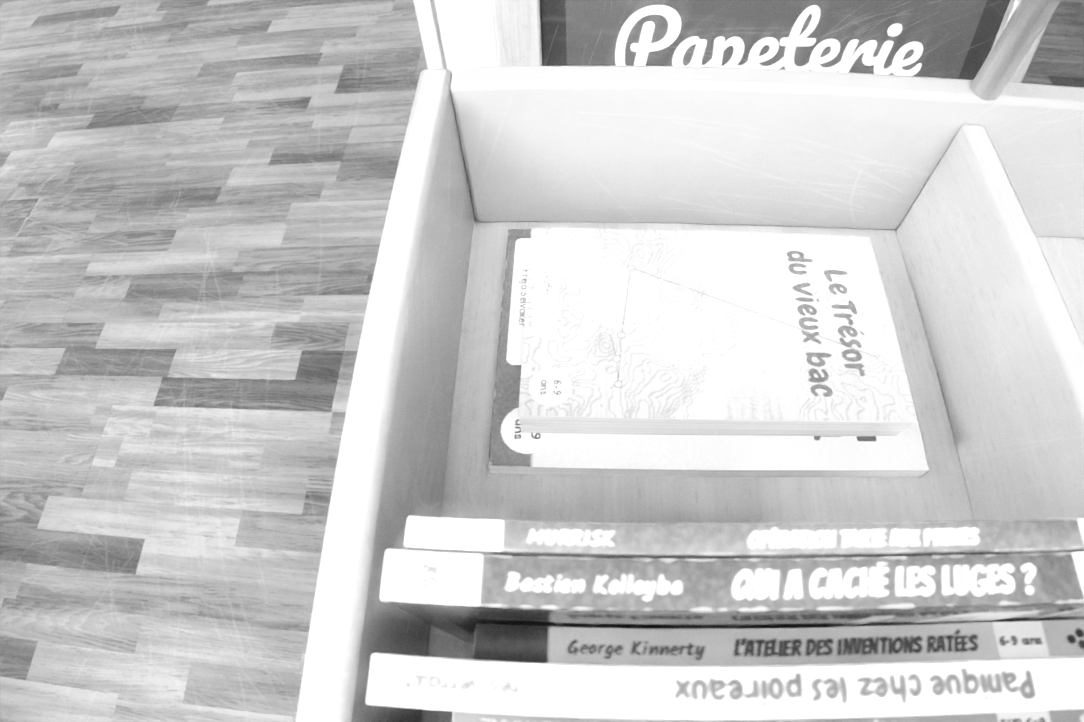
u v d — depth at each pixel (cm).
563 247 32.6
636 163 32.5
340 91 158.7
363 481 19.7
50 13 194.0
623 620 15.5
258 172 145.9
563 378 29.0
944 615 14.7
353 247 132.6
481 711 12.8
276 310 125.9
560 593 14.0
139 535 104.5
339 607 17.8
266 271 130.9
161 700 91.2
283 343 122.0
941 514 27.7
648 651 16.1
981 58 59.9
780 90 27.8
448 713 25.0
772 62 61.8
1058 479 22.1
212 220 139.3
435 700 13.0
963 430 28.6
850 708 12.4
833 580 13.7
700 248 32.2
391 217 24.8
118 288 131.5
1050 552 13.9
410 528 14.8
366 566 18.5
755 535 14.3
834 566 13.8
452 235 30.7
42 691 92.1
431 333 26.7
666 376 28.7
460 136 31.5
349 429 20.5
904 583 13.5
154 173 148.7
